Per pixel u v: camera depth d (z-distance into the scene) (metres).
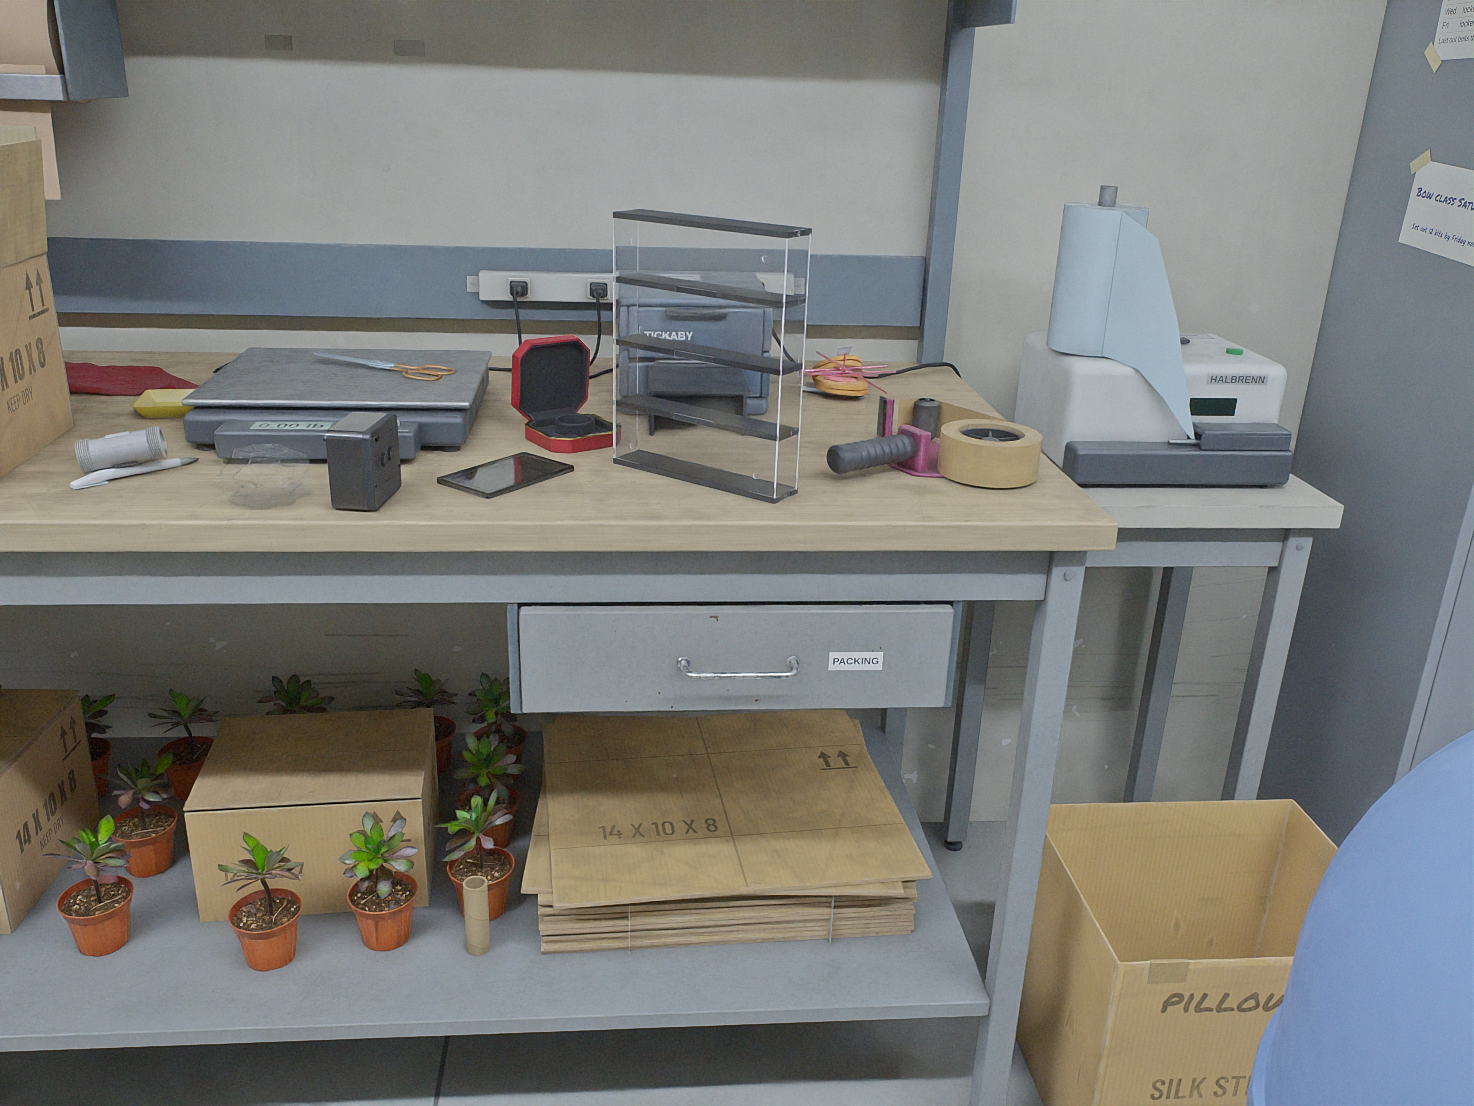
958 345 2.025
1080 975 1.581
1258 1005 1.505
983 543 1.303
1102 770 2.355
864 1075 1.761
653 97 1.845
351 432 1.228
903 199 1.932
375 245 1.850
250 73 1.785
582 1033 1.819
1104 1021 1.504
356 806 1.632
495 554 1.291
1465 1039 0.581
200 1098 1.683
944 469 1.423
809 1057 1.790
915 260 1.928
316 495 1.303
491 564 1.295
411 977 1.573
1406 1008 0.614
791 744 1.943
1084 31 1.864
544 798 1.791
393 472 1.299
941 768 2.322
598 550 1.268
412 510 1.270
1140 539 1.728
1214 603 2.243
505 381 1.790
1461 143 1.717
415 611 2.113
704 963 1.616
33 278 1.401
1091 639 2.248
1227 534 1.737
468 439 1.512
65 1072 1.717
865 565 1.333
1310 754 2.092
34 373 1.401
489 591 1.306
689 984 1.578
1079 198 1.955
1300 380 2.100
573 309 1.910
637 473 1.409
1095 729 2.320
